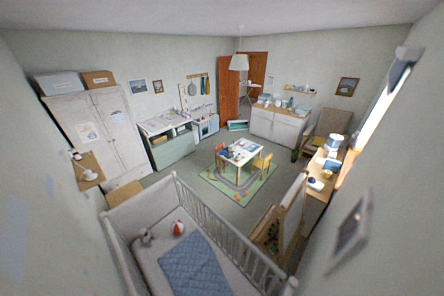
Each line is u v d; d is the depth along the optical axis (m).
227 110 4.644
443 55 0.543
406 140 0.503
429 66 0.630
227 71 4.035
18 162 0.592
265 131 3.918
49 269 0.439
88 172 1.280
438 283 0.199
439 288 0.195
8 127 0.669
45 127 1.293
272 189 2.645
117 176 2.540
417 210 0.299
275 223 1.697
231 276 1.349
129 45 2.465
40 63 1.879
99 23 1.493
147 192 1.544
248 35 3.617
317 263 0.878
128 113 2.314
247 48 3.910
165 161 3.097
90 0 0.806
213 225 2.133
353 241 0.469
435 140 0.351
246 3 0.940
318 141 2.975
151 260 1.465
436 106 0.420
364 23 2.021
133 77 2.670
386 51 2.353
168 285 1.308
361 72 2.635
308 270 1.028
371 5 1.072
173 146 3.109
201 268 1.384
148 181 2.872
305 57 3.116
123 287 0.967
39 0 0.785
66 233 0.648
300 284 1.064
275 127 3.665
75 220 0.817
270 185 2.722
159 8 1.001
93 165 1.478
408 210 0.326
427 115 0.445
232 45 4.113
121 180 2.620
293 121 3.294
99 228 1.183
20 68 1.657
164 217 1.842
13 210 0.430
